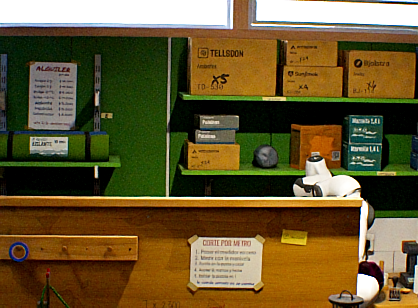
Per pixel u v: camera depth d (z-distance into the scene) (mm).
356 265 3050
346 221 3032
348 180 3936
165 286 3000
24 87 4530
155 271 2992
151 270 2991
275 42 4332
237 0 4589
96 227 2961
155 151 4620
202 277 3007
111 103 4577
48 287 2508
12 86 4525
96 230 2962
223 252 3005
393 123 4716
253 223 3005
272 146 4672
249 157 4668
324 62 4370
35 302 2968
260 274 3023
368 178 4734
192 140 4491
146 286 2995
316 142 4477
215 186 4667
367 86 4399
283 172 4416
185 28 4580
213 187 4667
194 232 2991
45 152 4290
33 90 4535
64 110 4559
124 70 4566
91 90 4561
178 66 4591
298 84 4375
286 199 2995
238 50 4323
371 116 4447
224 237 3001
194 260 2999
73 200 2934
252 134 4657
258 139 4663
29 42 4510
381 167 4598
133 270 2986
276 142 4672
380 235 4779
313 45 4359
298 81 4374
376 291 3653
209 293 3015
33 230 2944
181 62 4590
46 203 2927
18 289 2959
